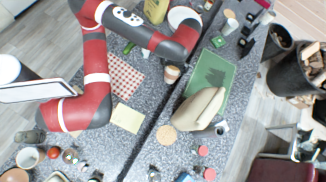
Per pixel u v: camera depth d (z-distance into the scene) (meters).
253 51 1.099
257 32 1.175
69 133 0.869
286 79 2.035
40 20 1.963
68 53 1.918
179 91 0.879
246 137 2.098
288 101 2.439
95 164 0.852
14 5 1.720
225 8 1.174
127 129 0.942
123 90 1.008
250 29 1.126
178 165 0.761
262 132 2.178
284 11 1.906
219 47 1.035
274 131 2.229
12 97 0.450
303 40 2.077
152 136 0.778
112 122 0.943
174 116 0.747
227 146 0.843
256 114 2.244
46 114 0.533
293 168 1.372
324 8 1.661
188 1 1.329
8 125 1.533
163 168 0.742
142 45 0.535
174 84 1.103
